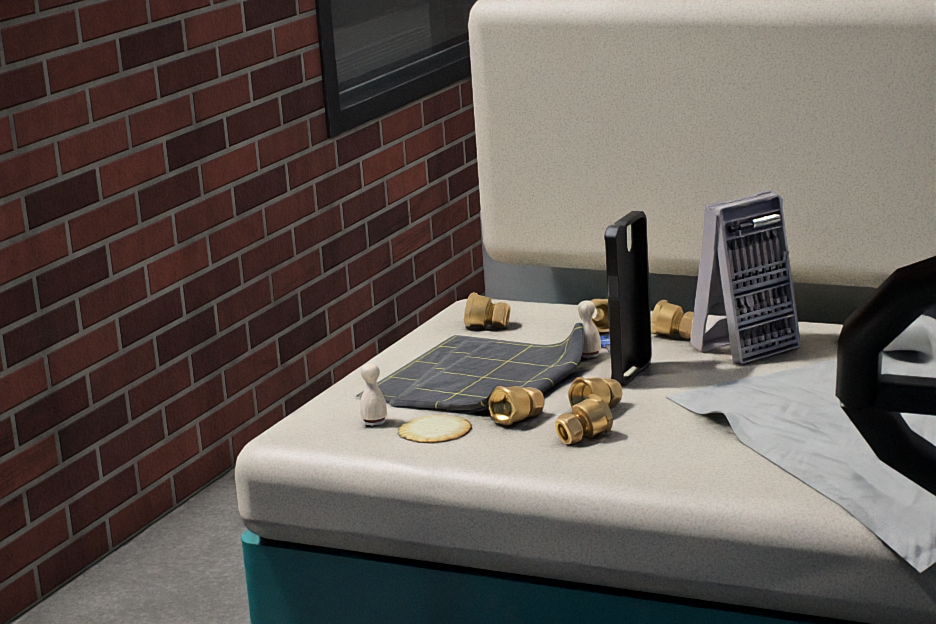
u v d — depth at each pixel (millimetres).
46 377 3131
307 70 3828
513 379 1771
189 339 3508
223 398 3628
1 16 2965
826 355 1790
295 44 3778
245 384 3697
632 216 1732
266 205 3721
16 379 3061
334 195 3964
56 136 3110
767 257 1788
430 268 4398
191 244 3492
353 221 4046
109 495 3314
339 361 4033
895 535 1417
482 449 1618
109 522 3320
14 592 3094
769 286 1797
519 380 1767
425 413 1712
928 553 1398
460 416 1699
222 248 3588
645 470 1549
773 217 1786
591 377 1775
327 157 3926
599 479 1540
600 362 1814
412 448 1632
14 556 3088
